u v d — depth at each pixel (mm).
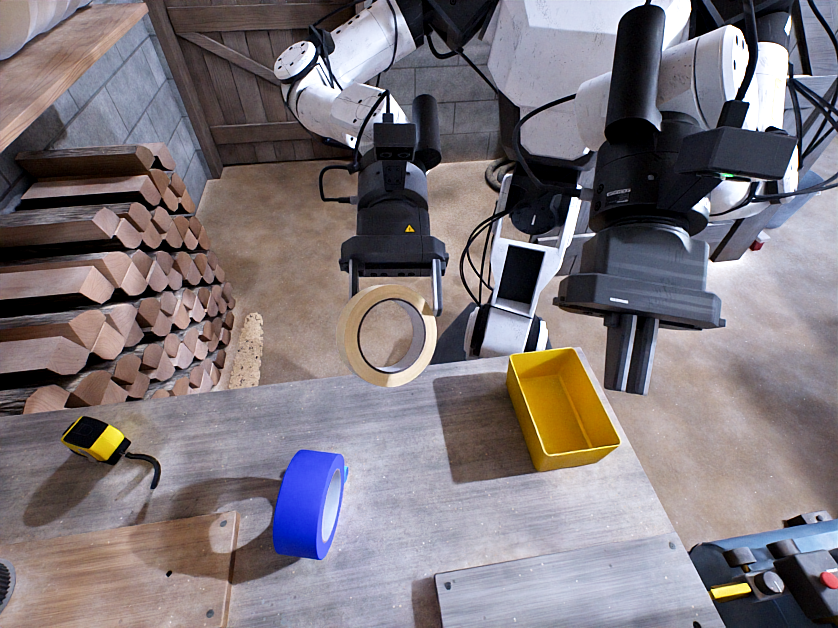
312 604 476
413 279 2074
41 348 812
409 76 2399
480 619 453
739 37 316
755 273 2121
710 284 2065
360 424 625
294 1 2186
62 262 981
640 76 309
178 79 2239
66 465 580
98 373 929
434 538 522
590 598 467
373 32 668
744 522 1335
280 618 467
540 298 1993
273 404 646
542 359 646
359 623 465
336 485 530
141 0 1976
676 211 314
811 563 743
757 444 1511
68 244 1053
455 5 637
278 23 2228
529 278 995
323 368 1717
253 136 2645
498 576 480
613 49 588
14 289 919
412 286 2041
